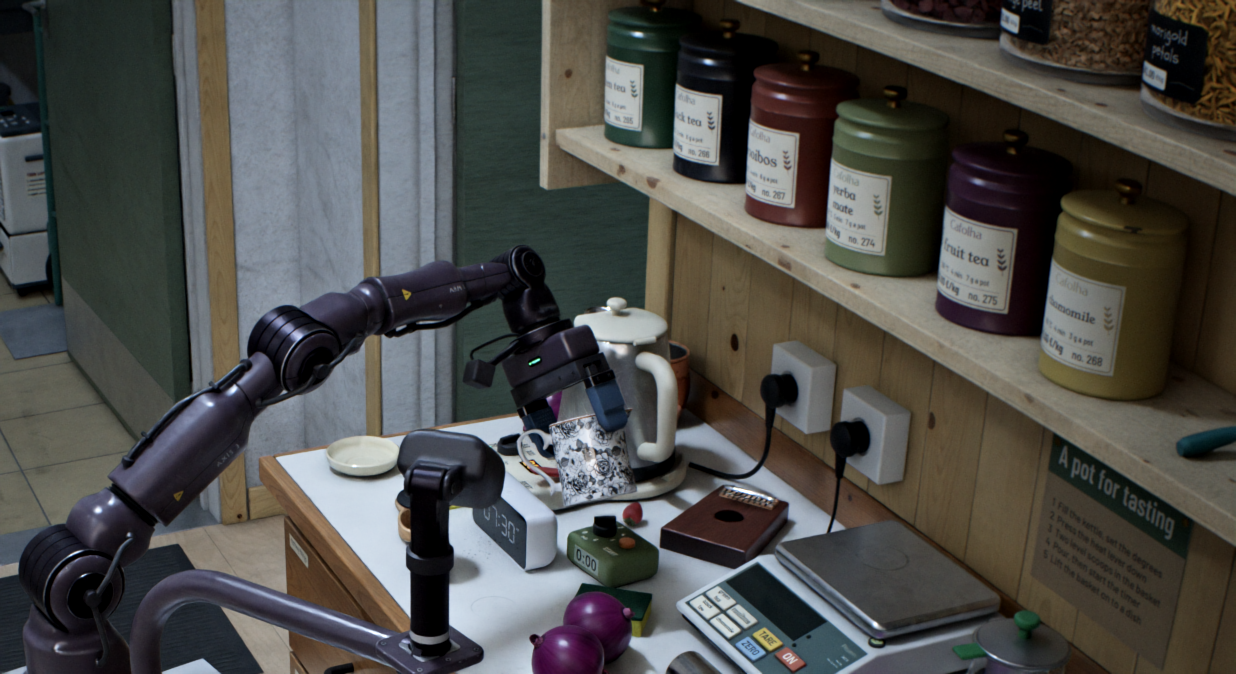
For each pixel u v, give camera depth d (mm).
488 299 1907
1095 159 1631
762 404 2310
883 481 2041
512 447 2283
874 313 1716
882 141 1709
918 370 1981
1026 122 1711
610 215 3585
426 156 3432
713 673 1816
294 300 4029
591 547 2068
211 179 3810
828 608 1886
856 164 1737
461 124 3404
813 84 1834
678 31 2108
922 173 1723
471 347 3630
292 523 2391
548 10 2181
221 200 3841
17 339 5274
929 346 1645
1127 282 1456
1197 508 1355
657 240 2477
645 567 2064
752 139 1907
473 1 3275
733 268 2303
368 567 2117
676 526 2136
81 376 5029
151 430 1719
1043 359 1554
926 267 1782
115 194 4315
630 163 2122
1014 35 1465
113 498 1714
